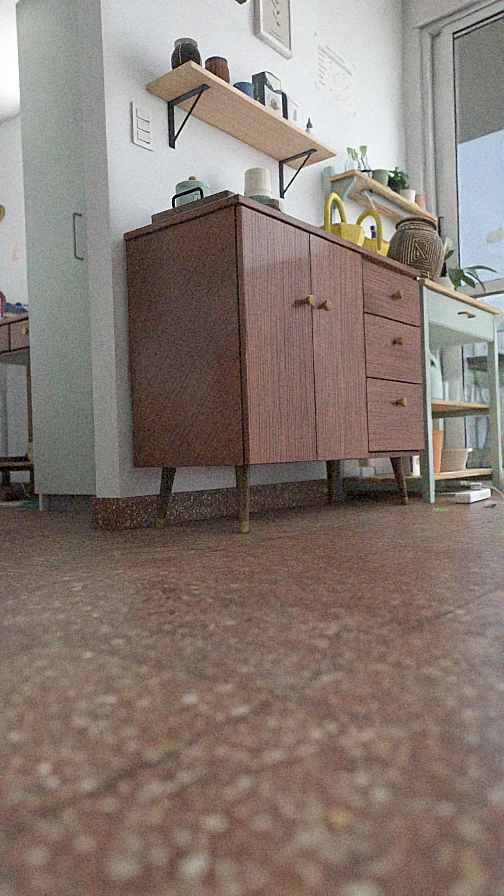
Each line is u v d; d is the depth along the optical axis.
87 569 1.222
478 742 0.455
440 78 3.289
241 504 1.703
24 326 3.011
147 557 1.342
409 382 2.325
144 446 1.862
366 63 3.043
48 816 0.381
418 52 3.277
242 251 1.639
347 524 1.814
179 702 0.545
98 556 1.381
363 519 1.932
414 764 0.426
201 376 1.725
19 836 0.362
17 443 3.649
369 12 3.077
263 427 1.679
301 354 1.818
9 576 1.180
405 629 0.741
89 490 2.493
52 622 0.831
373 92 3.086
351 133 2.922
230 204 1.646
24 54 2.696
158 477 1.983
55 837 0.360
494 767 0.420
